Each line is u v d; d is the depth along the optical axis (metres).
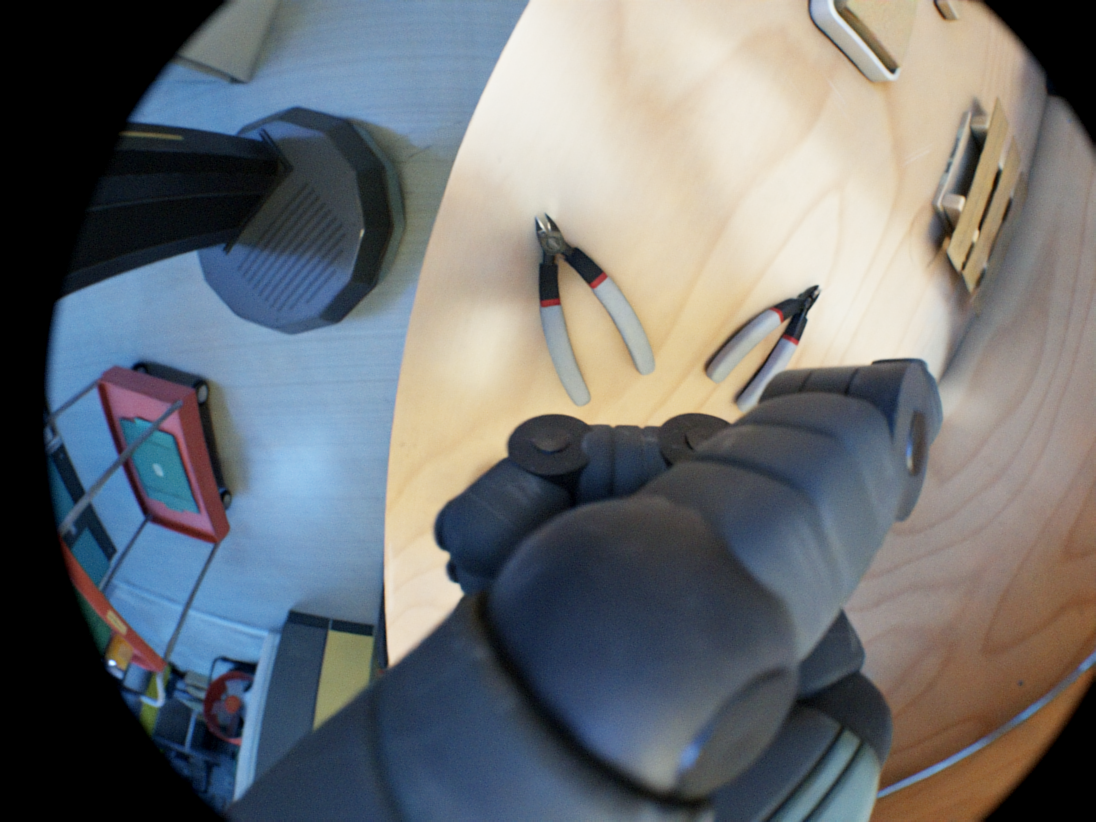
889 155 0.209
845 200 0.225
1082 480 0.200
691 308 0.245
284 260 0.586
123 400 0.557
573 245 0.201
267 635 1.566
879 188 0.225
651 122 0.170
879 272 0.273
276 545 1.270
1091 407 0.199
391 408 1.125
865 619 0.436
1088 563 0.167
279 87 0.498
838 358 0.316
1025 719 0.152
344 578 1.497
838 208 0.228
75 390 0.525
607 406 0.270
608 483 0.064
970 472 0.352
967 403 0.373
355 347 0.980
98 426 0.644
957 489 0.365
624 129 0.170
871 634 0.418
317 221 0.574
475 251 0.187
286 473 1.112
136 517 0.900
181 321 0.694
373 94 0.619
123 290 0.529
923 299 0.312
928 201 0.243
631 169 0.184
